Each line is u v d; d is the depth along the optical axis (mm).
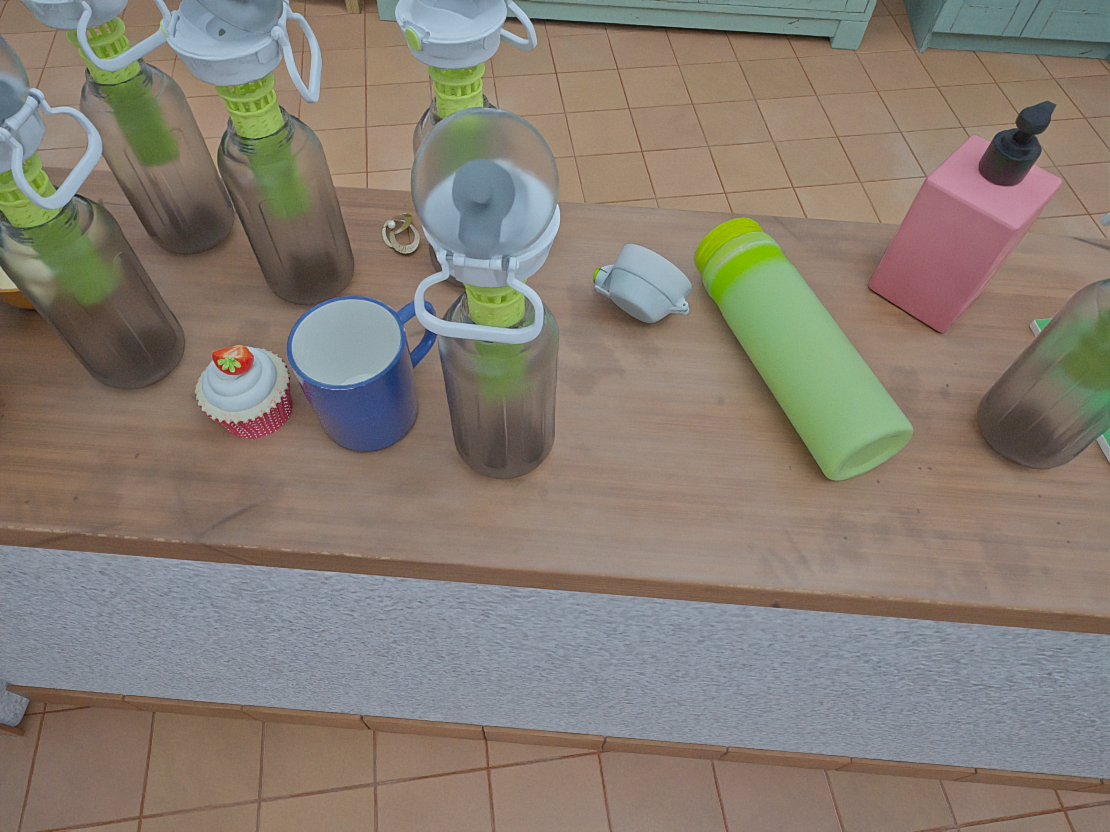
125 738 1399
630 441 608
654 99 2406
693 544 563
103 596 861
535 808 1351
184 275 691
